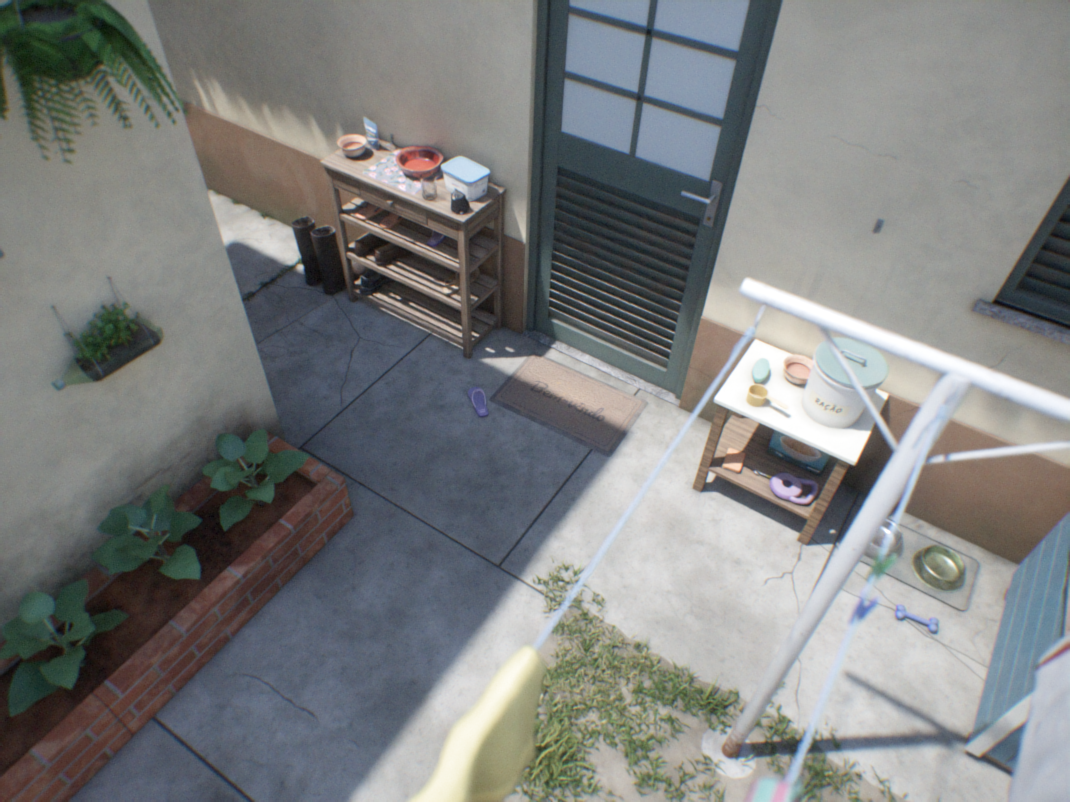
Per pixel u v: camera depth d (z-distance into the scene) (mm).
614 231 3282
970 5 2070
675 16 2582
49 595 2557
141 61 1689
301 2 3400
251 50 3775
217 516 2865
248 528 2833
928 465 3018
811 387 2748
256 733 2549
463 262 3364
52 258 2075
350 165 3460
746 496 3261
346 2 3257
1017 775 1156
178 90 4318
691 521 3166
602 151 3048
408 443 3409
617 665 2730
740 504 3231
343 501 3015
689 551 3068
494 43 2969
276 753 2508
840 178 2539
